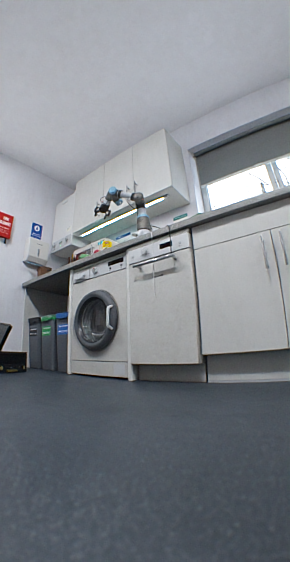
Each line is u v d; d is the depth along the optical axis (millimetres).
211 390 967
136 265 1499
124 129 2416
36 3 1097
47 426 513
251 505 194
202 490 241
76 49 1509
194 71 1717
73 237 2732
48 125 2287
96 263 1887
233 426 475
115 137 2527
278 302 1013
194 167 2290
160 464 326
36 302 2671
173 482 268
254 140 1900
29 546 142
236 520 174
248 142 1938
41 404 743
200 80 1802
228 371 1160
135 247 1618
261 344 1027
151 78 1810
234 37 1362
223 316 1175
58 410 677
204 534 161
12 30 1264
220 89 1874
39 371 2015
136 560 135
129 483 270
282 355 1007
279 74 1611
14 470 284
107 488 257
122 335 1586
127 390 1086
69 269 2074
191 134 2259
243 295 1128
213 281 1245
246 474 263
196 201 2091
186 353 1242
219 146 2139
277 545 128
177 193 1987
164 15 1249
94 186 2575
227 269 1206
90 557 138
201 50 1514
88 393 1000
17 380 1317
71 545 151
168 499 228
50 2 1108
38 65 1608
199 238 1344
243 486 235
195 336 1229
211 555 133
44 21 1243
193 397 851
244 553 128
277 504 185
